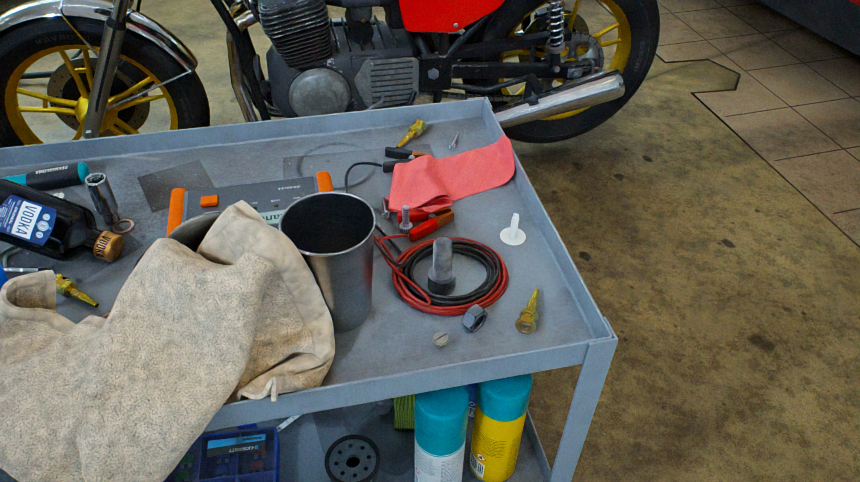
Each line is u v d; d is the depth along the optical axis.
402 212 0.757
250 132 0.893
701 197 2.199
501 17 1.962
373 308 0.685
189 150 0.886
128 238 0.757
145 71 1.877
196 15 3.160
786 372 1.680
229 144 0.897
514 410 0.772
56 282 0.680
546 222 0.756
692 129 2.502
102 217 0.783
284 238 0.563
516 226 0.753
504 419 0.782
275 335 0.616
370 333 0.661
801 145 2.433
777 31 3.137
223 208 0.709
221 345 0.552
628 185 2.240
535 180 2.252
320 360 0.615
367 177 0.849
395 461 0.913
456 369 0.602
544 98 2.004
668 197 2.196
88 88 1.951
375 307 0.686
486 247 0.740
